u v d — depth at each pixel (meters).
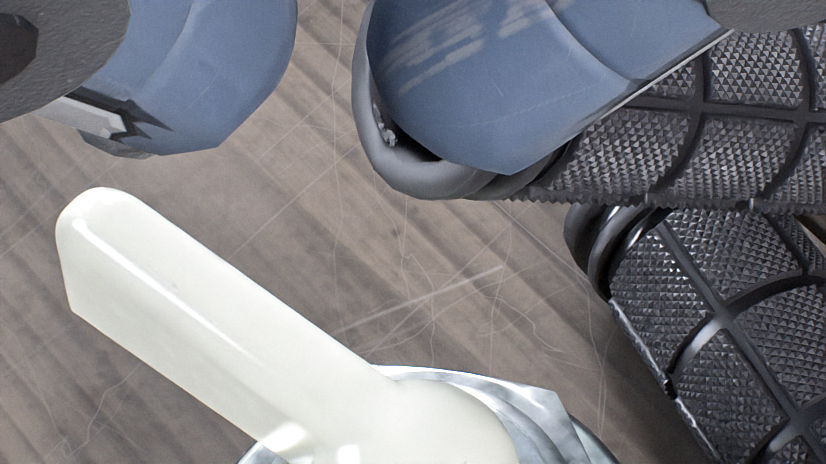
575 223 0.322
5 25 0.115
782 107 0.278
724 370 0.297
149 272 0.262
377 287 0.342
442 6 0.125
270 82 0.136
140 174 0.360
